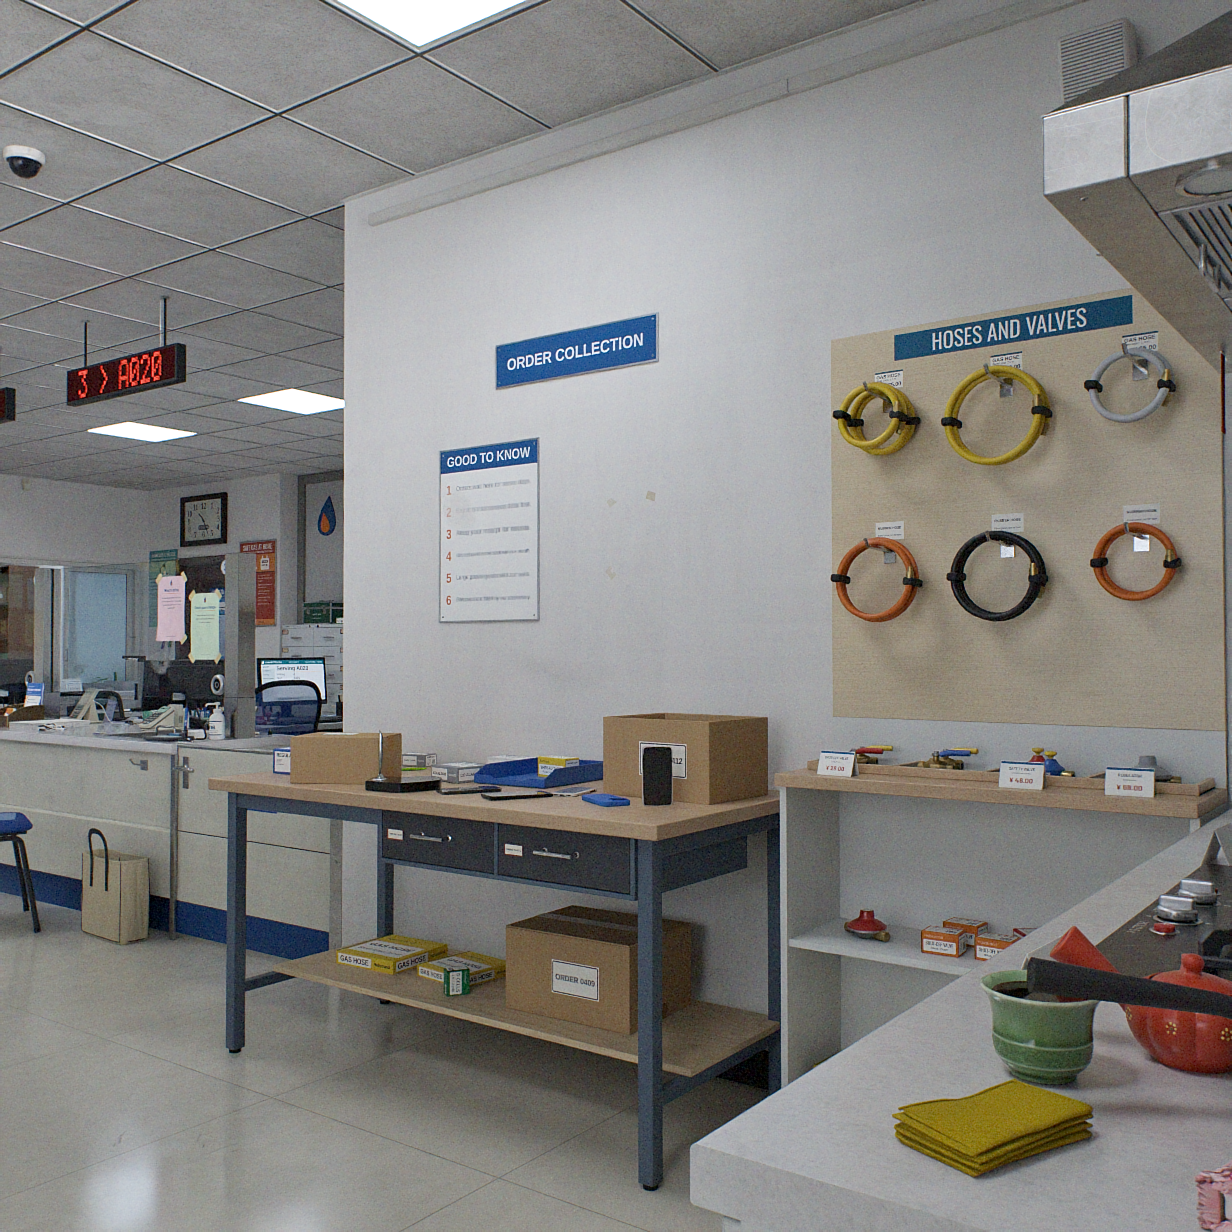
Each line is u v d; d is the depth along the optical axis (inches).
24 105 137.74
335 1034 141.80
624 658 136.26
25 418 323.59
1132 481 103.10
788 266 124.49
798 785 108.42
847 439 114.02
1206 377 99.80
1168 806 89.85
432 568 155.07
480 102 136.73
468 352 151.89
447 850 114.90
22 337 239.78
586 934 119.83
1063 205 44.45
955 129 113.99
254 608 202.73
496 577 147.97
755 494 126.34
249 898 177.38
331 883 165.64
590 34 121.70
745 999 125.96
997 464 107.35
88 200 166.69
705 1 115.57
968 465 111.78
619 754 118.79
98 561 454.31
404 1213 96.98
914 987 114.02
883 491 116.82
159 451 377.25
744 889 126.27
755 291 126.81
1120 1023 40.50
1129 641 103.00
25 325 230.75
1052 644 106.87
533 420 145.14
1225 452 99.54
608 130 139.04
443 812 113.67
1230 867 67.56
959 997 43.45
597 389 139.31
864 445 112.86
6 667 281.79
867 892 117.07
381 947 142.80
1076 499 105.87
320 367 264.71
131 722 253.49
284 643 407.98
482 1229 94.28
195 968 171.32
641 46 124.12
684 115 131.52
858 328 119.60
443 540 153.61
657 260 134.52
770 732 124.74
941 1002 42.84
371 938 160.69
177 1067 130.92
